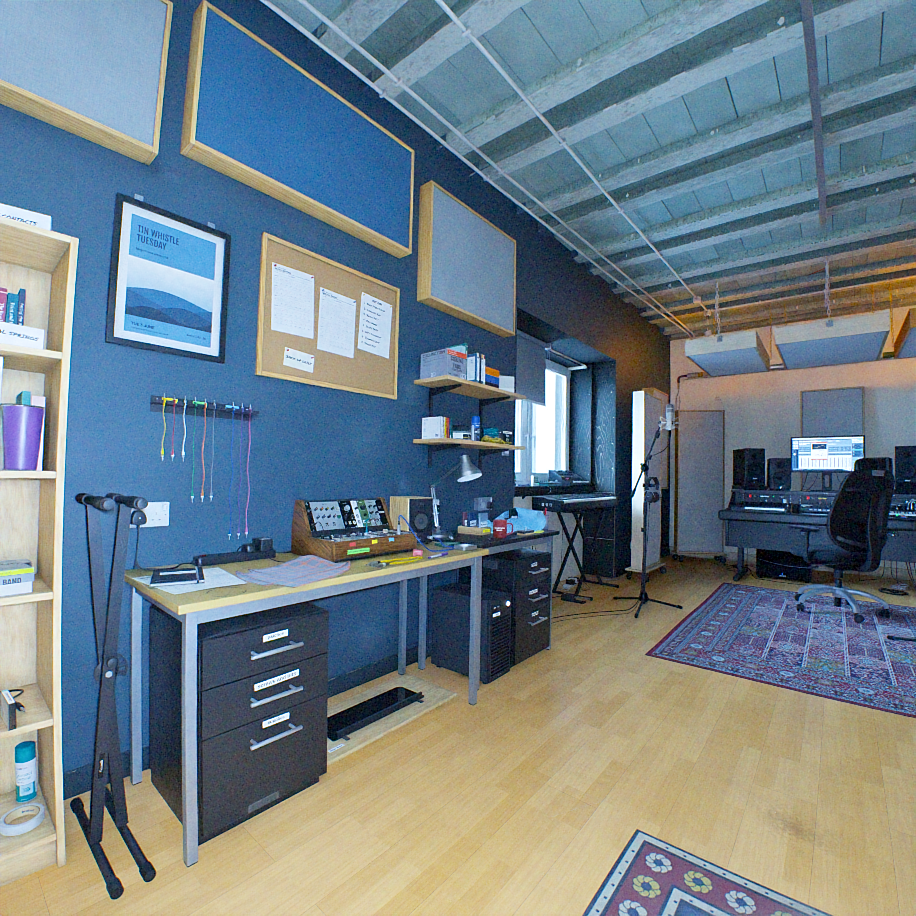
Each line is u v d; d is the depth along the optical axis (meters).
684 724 1.999
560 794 1.544
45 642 1.247
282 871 1.200
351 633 2.322
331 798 1.501
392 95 2.388
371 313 2.411
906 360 4.999
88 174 1.478
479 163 3.011
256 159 1.837
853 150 2.728
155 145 1.547
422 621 2.561
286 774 1.440
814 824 1.374
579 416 5.228
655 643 3.011
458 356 2.575
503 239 3.207
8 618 1.311
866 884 1.141
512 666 2.619
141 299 1.601
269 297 1.977
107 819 1.344
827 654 2.781
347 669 2.300
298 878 1.180
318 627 1.539
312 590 1.514
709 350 4.552
